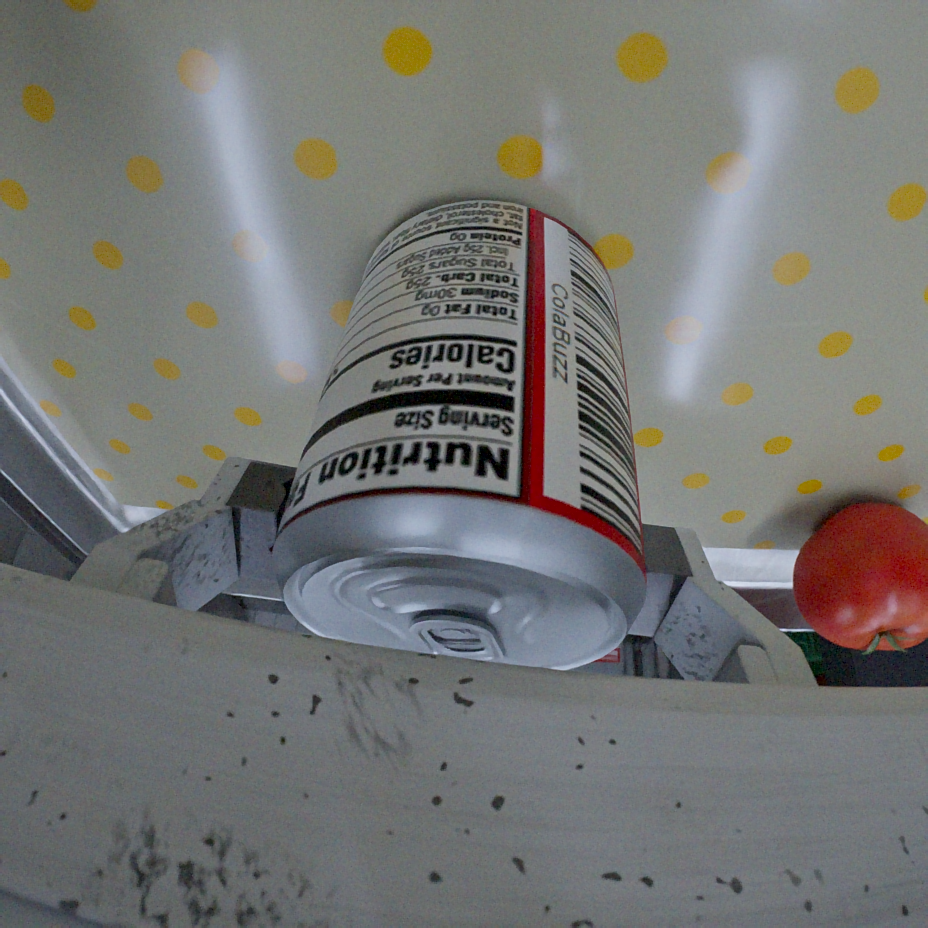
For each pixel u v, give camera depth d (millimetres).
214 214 137
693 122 108
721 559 260
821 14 86
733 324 150
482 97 110
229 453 223
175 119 116
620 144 115
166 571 81
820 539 205
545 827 52
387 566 82
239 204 135
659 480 210
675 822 54
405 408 87
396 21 98
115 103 113
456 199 130
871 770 61
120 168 127
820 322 145
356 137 119
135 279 156
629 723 64
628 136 113
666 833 53
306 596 96
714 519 228
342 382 101
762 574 269
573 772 58
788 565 260
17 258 150
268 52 104
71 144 121
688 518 229
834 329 146
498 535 76
